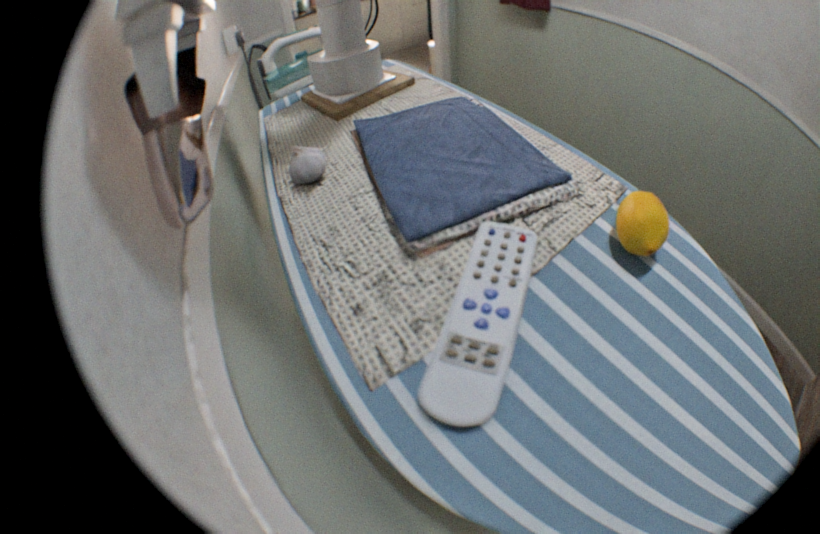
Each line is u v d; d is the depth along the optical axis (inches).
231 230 9.80
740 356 5.53
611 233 10.18
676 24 28.89
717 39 24.35
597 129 53.48
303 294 8.43
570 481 4.18
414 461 4.89
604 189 11.84
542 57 55.15
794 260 22.67
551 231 10.29
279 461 3.24
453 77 82.17
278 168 13.41
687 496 2.33
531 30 53.16
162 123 3.23
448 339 6.88
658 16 30.62
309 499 2.72
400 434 5.47
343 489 4.22
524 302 7.82
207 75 11.73
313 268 9.14
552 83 56.92
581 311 8.05
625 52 39.57
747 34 19.30
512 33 57.68
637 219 8.37
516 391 6.42
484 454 5.09
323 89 17.66
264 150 14.96
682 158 39.96
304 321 7.77
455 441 5.39
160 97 2.68
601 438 5.04
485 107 16.40
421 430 5.60
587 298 8.35
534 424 5.66
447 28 69.24
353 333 7.55
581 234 10.21
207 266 5.86
